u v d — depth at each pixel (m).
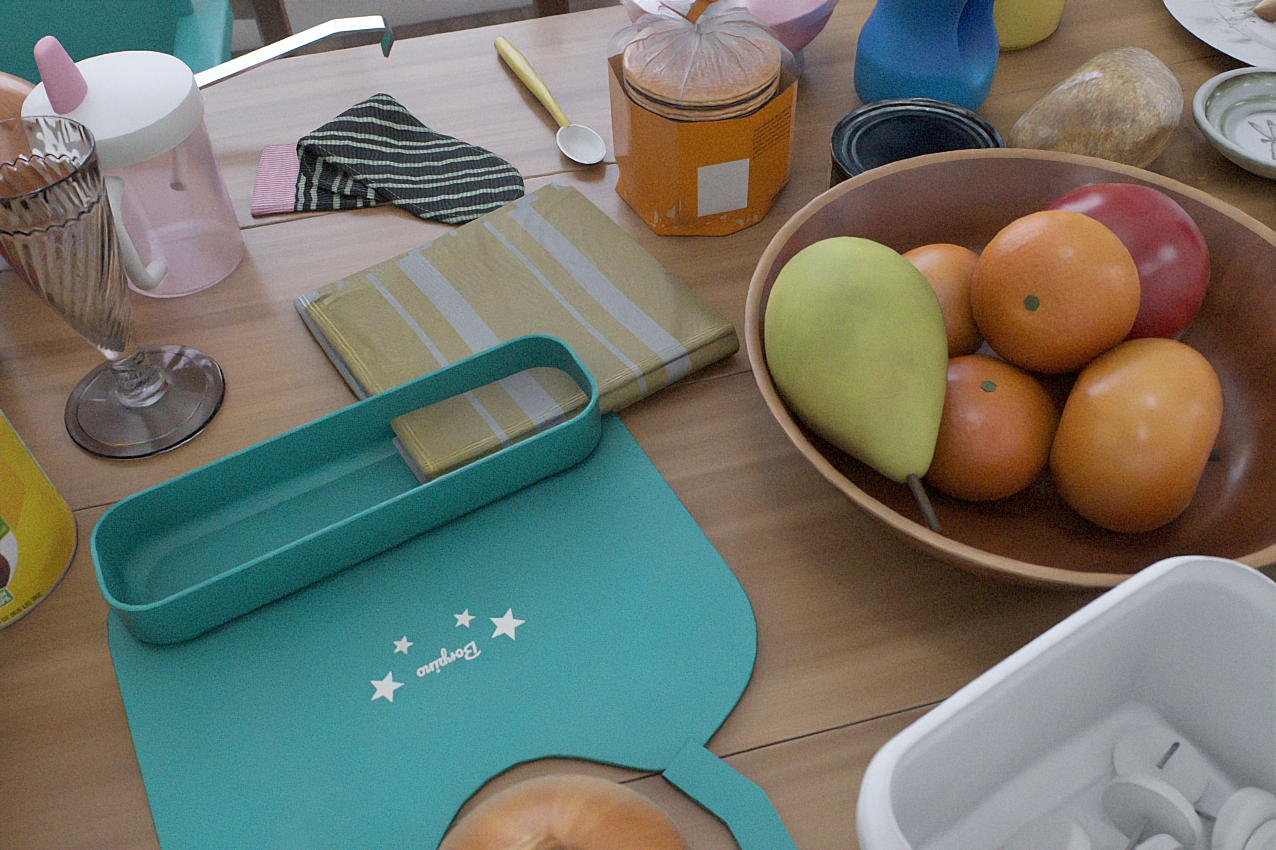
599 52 0.663
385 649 0.391
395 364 0.469
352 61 0.666
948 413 0.389
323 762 0.364
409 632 0.395
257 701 0.379
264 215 0.567
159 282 0.498
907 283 0.371
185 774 0.363
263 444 0.418
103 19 0.925
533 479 0.430
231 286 0.531
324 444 0.435
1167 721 0.359
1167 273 0.406
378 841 0.345
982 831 0.341
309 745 0.368
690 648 0.386
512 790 0.285
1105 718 0.362
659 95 0.492
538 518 0.426
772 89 0.505
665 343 0.467
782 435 0.455
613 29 0.680
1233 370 0.436
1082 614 0.302
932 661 0.383
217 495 0.424
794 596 0.403
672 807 0.352
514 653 0.387
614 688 0.377
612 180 0.576
